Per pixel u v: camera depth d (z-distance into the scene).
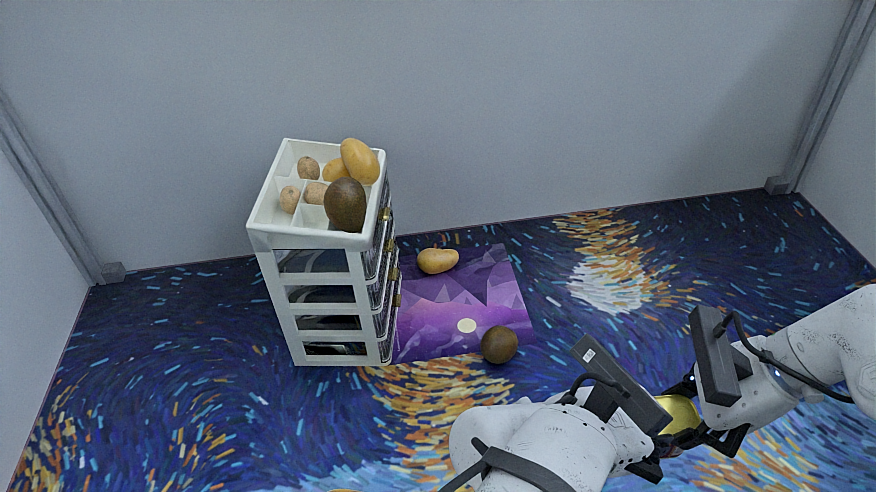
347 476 1.041
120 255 1.426
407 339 1.260
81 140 1.217
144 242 1.411
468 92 1.273
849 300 0.624
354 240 0.980
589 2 1.181
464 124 1.324
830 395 0.635
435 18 1.157
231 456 1.079
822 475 1.002
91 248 1.382
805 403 1.104
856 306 0.612
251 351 1.256
